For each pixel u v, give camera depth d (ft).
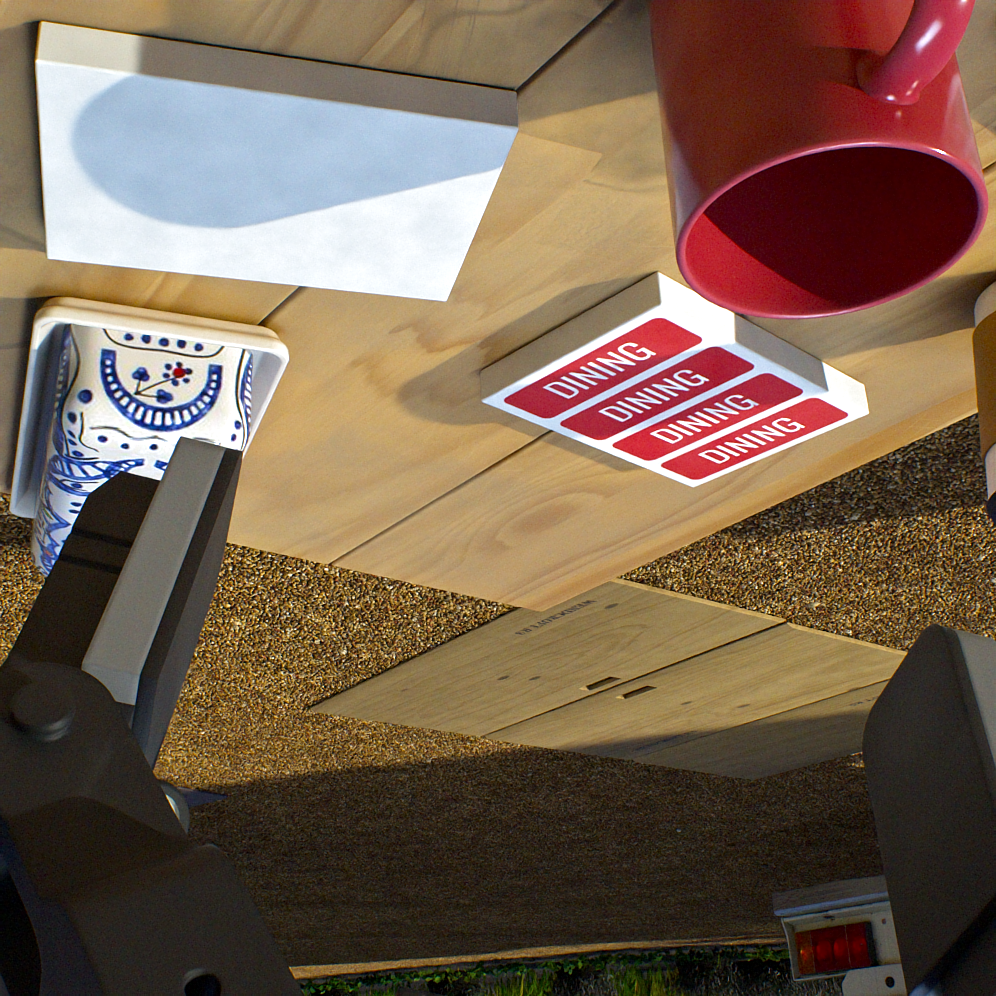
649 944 32.281
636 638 11.004
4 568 9.257
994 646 0.509
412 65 1.430
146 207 1.544
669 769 15.565
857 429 2.250
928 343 2.002
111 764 0.363
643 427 2.098
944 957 0.451
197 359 1.841
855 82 1.097
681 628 10.819
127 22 1.359
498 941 30.422
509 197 1.643
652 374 1.947
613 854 20.606
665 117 1.234
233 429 1.829
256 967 0.312
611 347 1.873
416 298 1.838
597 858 20.921
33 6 1.335
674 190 1.198
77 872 0.336
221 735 13.420
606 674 11.884
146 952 0.307
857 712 13.390
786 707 13.115
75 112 1.396
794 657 11.646
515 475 2.361
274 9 1.351
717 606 10.385
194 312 1.848
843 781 16.518
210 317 1.861
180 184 1.509
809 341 1.983
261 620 10.406
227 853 19.314
